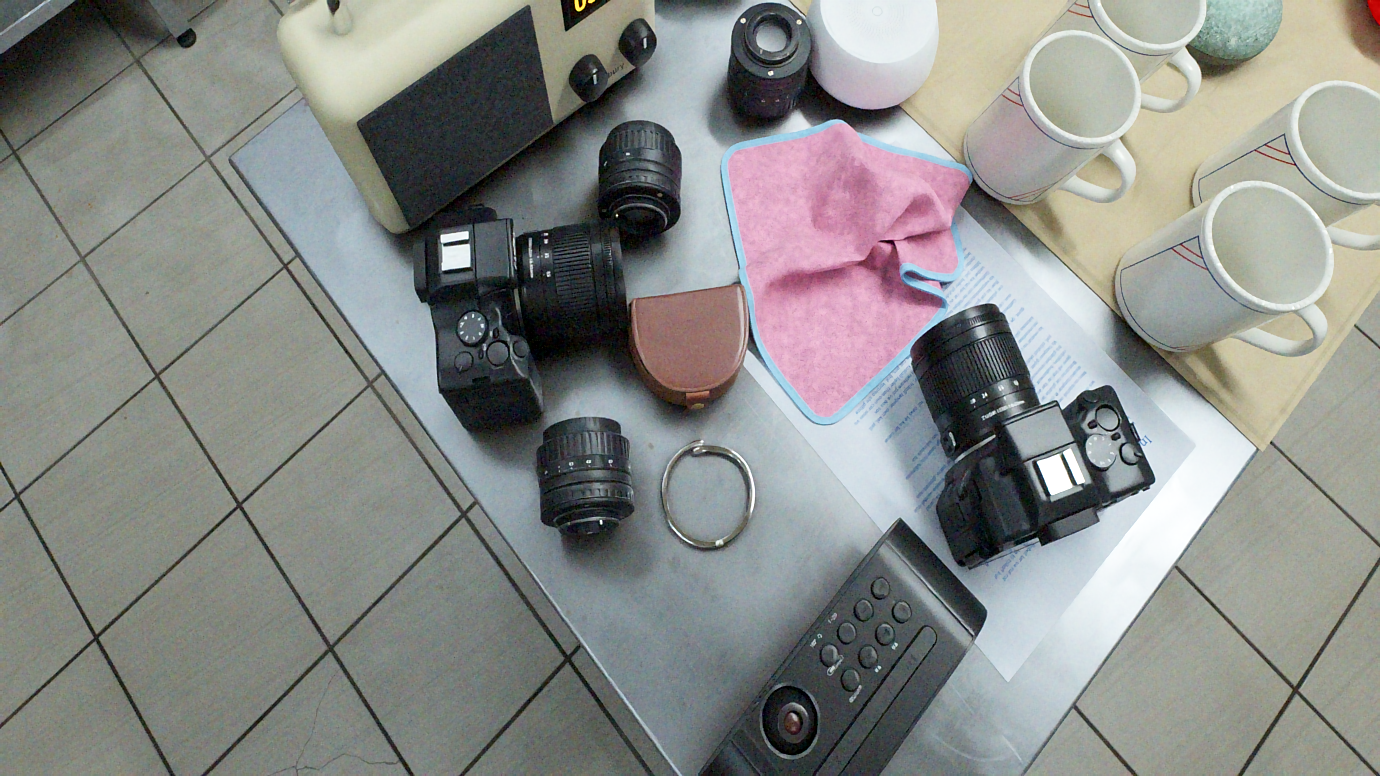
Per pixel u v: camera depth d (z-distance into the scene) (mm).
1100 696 1382
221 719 1383
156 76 1779
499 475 576
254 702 1390
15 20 1527
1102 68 582
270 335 1594
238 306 1615
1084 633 540
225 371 1572
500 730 1376
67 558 1466
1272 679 1388
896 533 490
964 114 662
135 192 1693
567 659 1409
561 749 1364
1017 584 550
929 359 544
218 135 1733
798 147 652
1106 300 612
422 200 589
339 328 1597
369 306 616
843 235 612
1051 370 596
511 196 643
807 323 606
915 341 556
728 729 524
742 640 541
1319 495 1483
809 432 583
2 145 1730
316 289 1623
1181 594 1432
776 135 655
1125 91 568
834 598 531
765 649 539
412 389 596
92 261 1645
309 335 1594
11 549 1472
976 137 625
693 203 640
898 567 478
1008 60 678
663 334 574
